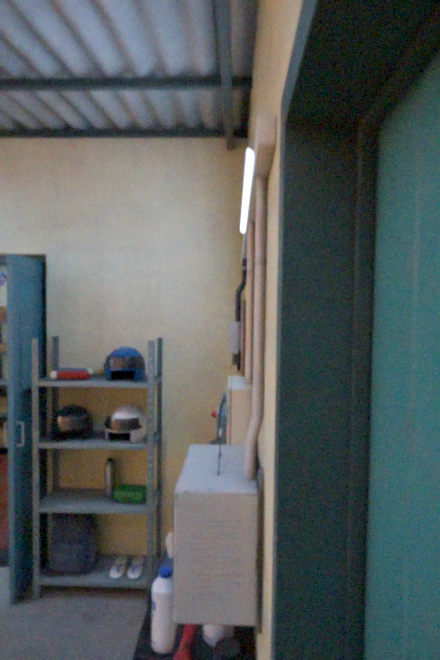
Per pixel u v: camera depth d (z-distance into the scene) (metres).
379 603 0.558
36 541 2.965
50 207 2.914
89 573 2.776
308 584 0.629
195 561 0.909
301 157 0.603
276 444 0.646
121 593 2.769
